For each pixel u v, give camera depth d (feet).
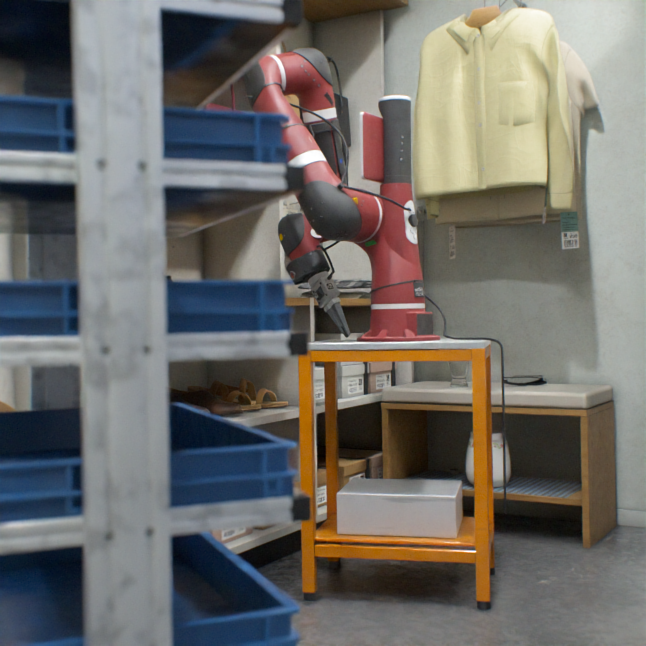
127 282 3.096
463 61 9.430
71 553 5.067
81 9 3.043
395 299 7.626
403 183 7.715
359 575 8.207
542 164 9.029
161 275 3.136
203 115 3.387
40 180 3.125
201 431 4.657
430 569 8.363
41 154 3.125
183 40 3.647
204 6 3.323
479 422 7.188
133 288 3.103
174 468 3.353
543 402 9.195
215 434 4.413
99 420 3.064
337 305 7.921
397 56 11.218
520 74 9.108
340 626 6.878
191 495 3.375
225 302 3.419
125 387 3.094
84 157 3.046
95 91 3.059
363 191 7.376
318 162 7.401
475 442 7.196
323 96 7.997
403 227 7.698
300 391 7.491
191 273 9.519
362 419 11.379
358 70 11.328
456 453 10.923
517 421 10.550
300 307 9.128
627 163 9.910
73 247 5.147
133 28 3.103
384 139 7.743
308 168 7.366
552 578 8.030
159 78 3.133
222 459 3.416
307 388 7.478
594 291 10.100
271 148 3.447
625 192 9.924
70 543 3.160
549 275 10.341
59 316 3.178
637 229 9.869
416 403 9.906
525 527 9.937
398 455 10.295
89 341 3.052
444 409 9.717
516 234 10.520
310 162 7.382
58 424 5.041
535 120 9.073
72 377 5.146
